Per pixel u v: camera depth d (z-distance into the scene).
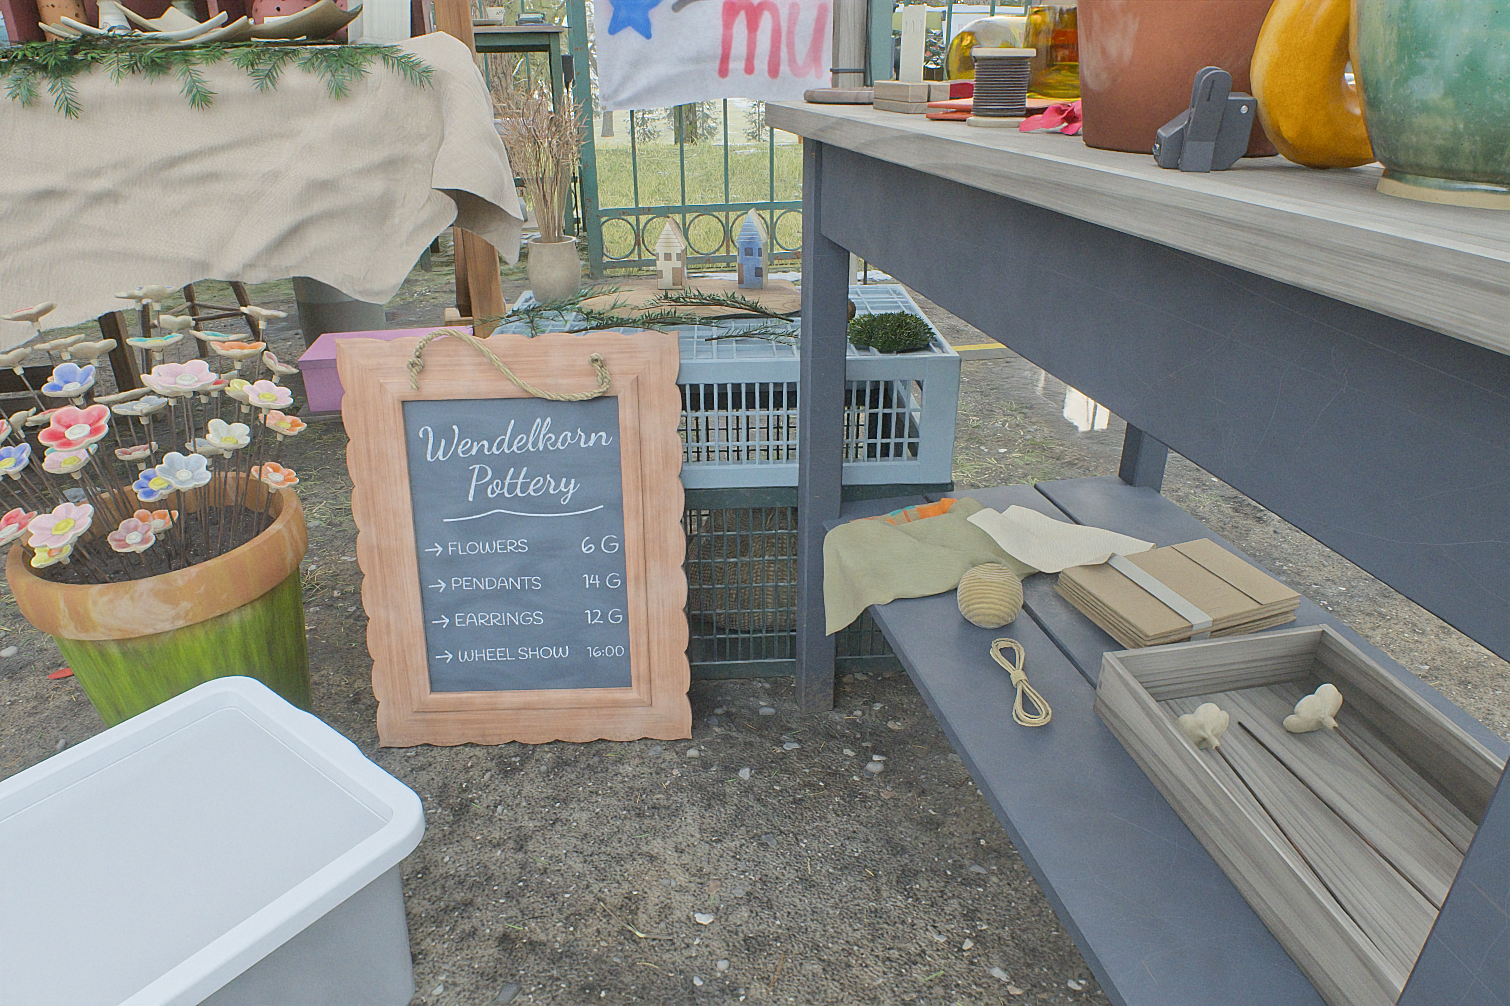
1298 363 0.371
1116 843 0.678
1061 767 0.752
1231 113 0.397
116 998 0.653
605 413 1.132
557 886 1.010
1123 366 0.489
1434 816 0.687
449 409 1.123
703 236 4.283
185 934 0.707
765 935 0.952
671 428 1.135
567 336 1.107
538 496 1.150
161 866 0.772
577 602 1.181
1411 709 0.731
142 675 0.989
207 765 0.881
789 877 1.021
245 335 1.107
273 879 0.757
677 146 9.457
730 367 1.142
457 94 1.378
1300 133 0.399
